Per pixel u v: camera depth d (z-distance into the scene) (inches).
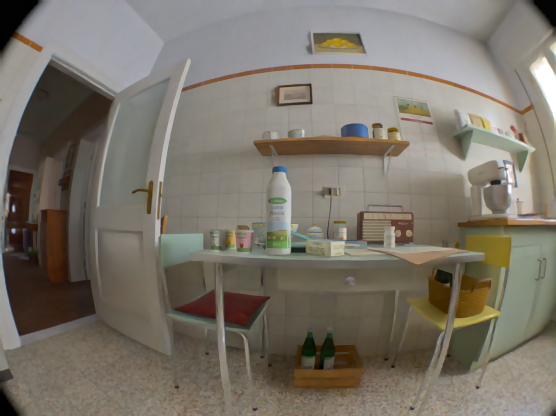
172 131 52.46
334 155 44.45
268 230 21.69
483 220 31.07
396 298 37.88
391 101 42.48
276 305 45.09
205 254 20.86
